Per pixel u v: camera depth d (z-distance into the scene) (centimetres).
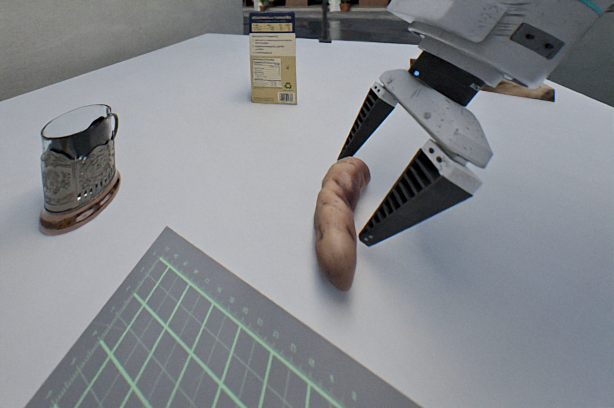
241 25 207.5
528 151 30.2
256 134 35.8
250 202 24.2
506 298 16.1
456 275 17.5
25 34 63.3
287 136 35.0
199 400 12.3
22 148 34.3
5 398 12.7
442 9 17.0
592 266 17.7
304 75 60.4
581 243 19.3
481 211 22.4
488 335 14.4
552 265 17.9
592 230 20.3
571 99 43.3
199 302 16.2
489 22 16.0
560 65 109.0
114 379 13.1
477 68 17.8
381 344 14.2
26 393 12.9
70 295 17.0
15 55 61.3
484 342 14.1
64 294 17.1
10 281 18.0
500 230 20.6
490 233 20.3
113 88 55.9
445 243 19.7
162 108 45.1
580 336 14.2
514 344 14.0
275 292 16.8
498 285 16.8
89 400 12.4
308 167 28.7
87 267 18.8
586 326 14.7
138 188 26.4
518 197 23.7
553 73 110.2
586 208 22.3
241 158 30.7
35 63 65.3
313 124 38.0
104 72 68.3
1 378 13.4
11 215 23.6
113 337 14.7
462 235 20.3
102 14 84.3
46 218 22.0
